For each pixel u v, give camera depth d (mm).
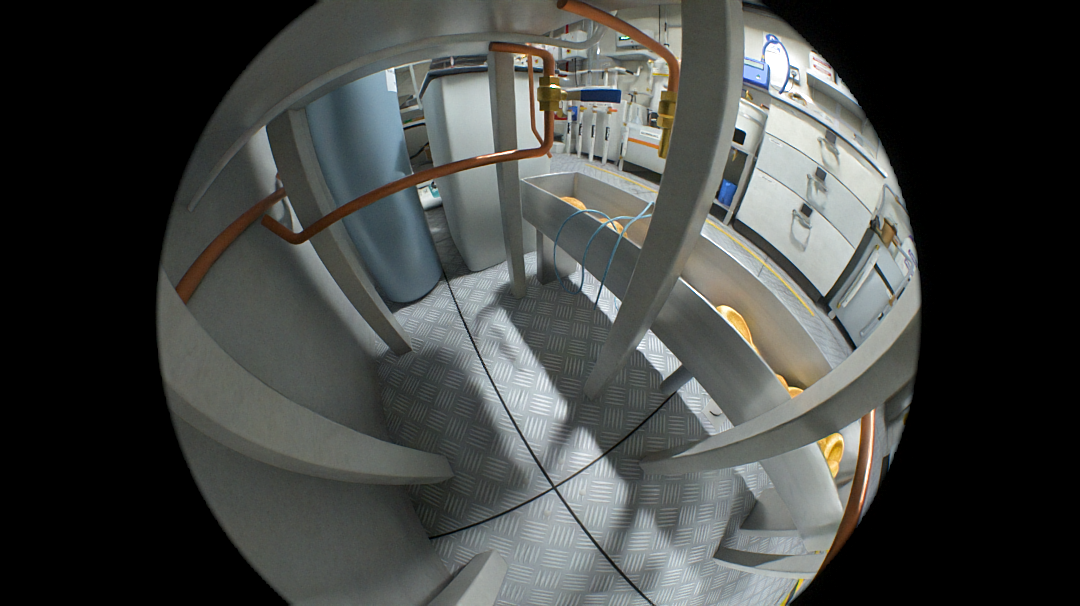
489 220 499
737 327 175
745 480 211
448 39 59
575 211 282
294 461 51
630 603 104
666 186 104
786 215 528
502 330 465
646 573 145
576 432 329
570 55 1099
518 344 442
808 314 474
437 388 377
